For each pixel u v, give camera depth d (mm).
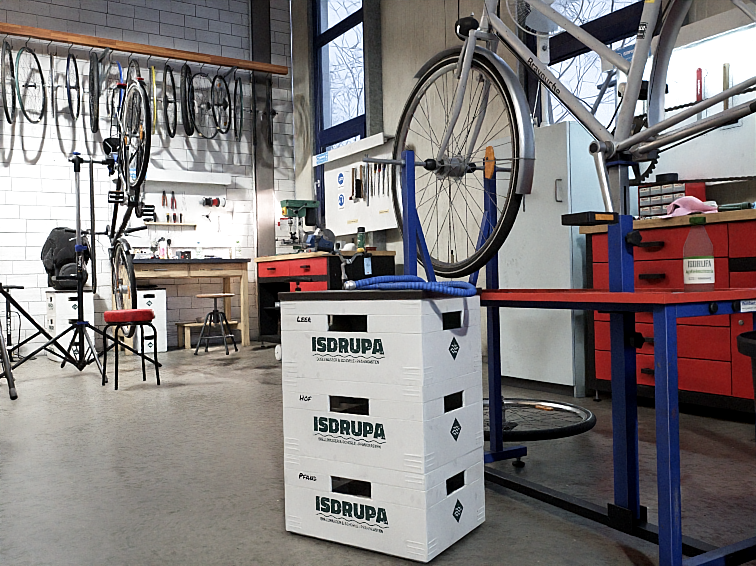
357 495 1710
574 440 2637
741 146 3351
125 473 2330
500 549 1601
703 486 2033
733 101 3379
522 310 3822
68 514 1924
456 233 5442
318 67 7082
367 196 2042
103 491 2132
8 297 4614
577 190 3565
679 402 3352
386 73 6220
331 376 1652
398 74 6062
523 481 1928
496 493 2016
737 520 1749
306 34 7505
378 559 1562
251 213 7540
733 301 1411
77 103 6353
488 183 2250
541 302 1778
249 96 7545
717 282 2871
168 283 7054
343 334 1631
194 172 7042
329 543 1664
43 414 3455
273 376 4638
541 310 3702
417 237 2126
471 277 2224
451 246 5496
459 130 5385
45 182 6462
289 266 6174
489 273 2256
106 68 6762
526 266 3789
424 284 1512
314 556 1588
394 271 5896
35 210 6415
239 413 3352
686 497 1938
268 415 3283
